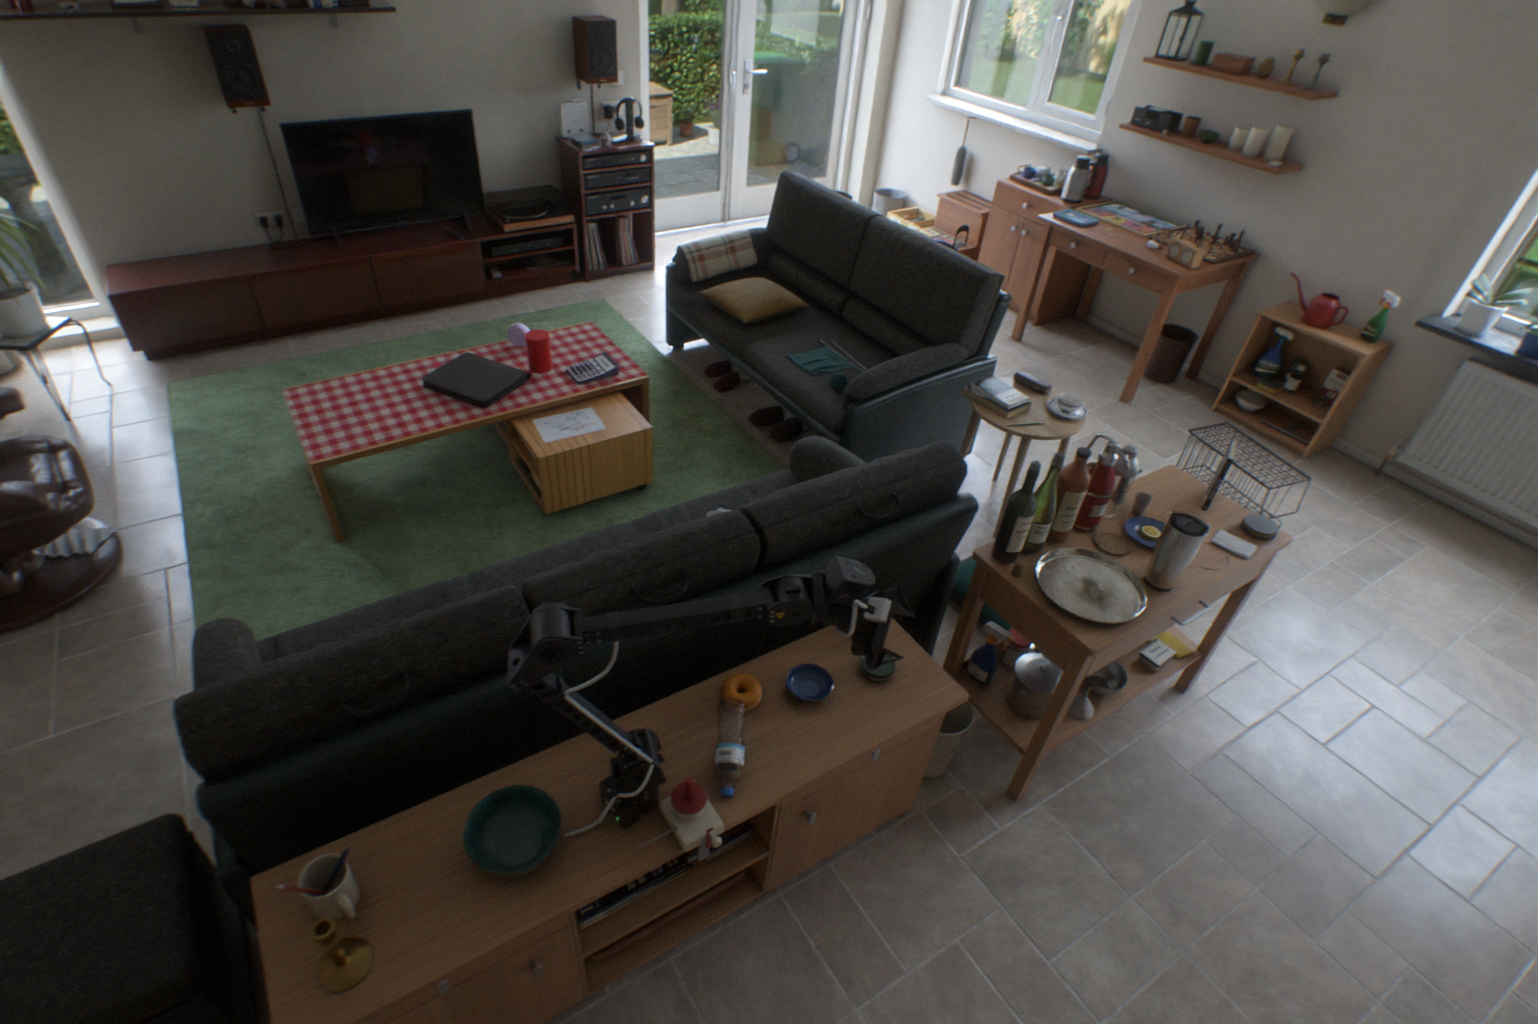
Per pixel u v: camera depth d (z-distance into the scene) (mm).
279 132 4133
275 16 3863
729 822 1613
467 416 3155
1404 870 2275
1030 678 2318
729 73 5474
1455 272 3461
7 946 1516
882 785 2057
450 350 4311
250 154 4120
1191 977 2016
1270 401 4260
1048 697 2303
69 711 2438
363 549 3066
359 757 1505
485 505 3314
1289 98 3797
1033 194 4697
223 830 1444
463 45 4351
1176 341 4327
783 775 1705
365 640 1559
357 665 1518
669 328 4382
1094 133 4760
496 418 3174
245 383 3948
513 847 1536
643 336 4568
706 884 1846
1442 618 3111
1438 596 3212
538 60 4592
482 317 4673
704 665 2008
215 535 3077
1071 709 2407
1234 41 3924
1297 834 2346
